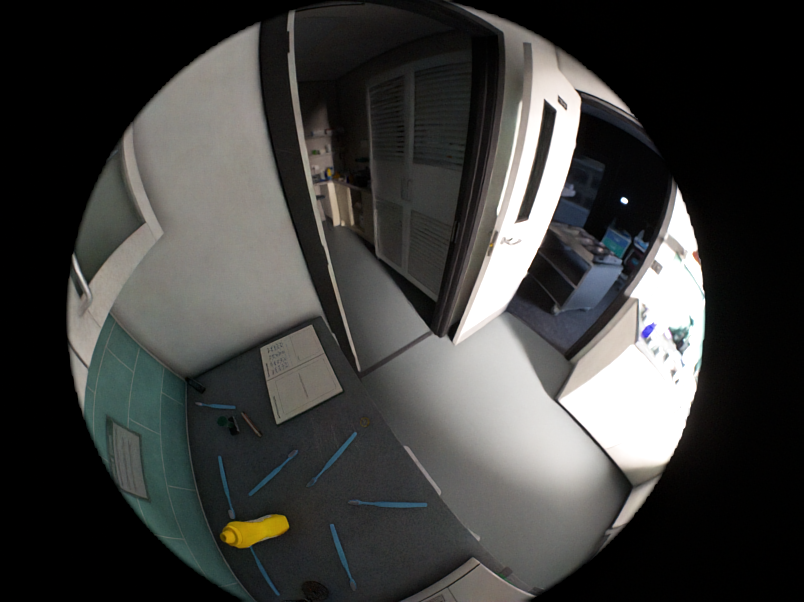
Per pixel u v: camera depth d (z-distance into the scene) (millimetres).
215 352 582
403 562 252
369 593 190
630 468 575
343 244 3135
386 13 462
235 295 523
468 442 1165
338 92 2376
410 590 195
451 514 324
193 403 490
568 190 1885
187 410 470
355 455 428
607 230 2100
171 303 402
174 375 489
